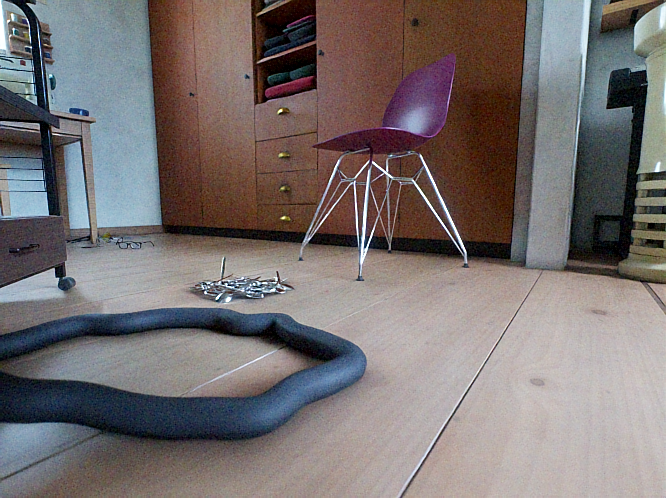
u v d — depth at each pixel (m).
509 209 1.423
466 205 1.519
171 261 1.448
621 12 1.477
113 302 0.828
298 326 0.552
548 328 0.648
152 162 2.897
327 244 2.056
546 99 1.204
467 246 1.593
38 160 2.295
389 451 0.323
